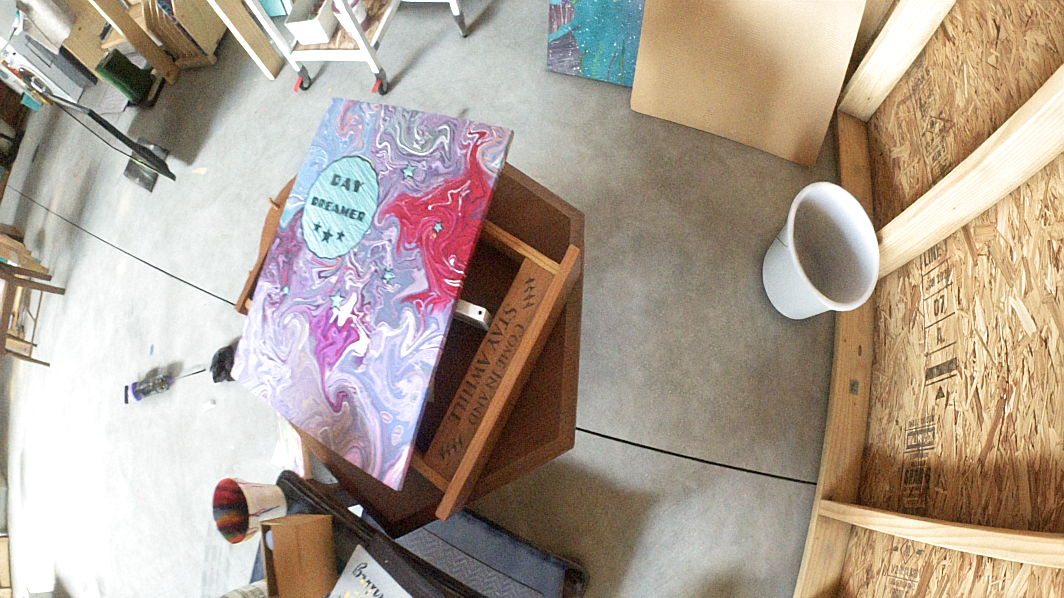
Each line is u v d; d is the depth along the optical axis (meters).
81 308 1.503
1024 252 0.485
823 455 1.053
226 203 1.475
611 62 1.341
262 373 0.665
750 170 1.280
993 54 0.545
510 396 0.628
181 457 1.259
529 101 1.410
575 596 0.880
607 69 1.361
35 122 2.233
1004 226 0.552
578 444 1.157
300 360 0.655
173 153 1.604
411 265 0.653
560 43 1.346
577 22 1.283
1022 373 0.462
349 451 0.607
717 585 1.025
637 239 1.266
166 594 1.138
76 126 1.928
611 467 1.134
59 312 1.535
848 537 0.965
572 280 0.696
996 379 0.539
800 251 1.203
